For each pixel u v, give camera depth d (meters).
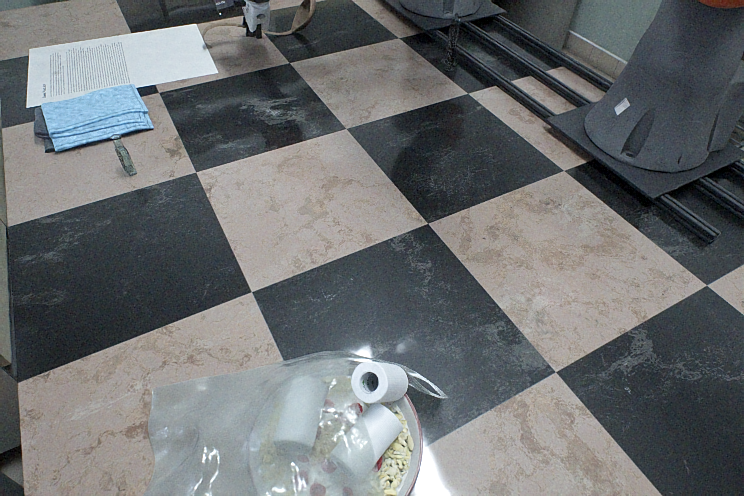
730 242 0.837
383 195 0.896
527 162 0.974
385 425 0.527
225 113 1.065
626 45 2.543
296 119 1.056
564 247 0.819
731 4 0.713
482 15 1.384
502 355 0.678
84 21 1.354
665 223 0.865
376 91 1.142
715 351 0.691
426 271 0.777
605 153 0.957
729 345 0.698
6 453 1.262
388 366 0.549
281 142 0.998
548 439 0.600
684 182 0.902
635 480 0.570
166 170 0.929
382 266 0.781
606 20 2.597
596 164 0.975
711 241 0.832
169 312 0.712
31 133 0.998
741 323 0.724
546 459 0.584
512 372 0.661
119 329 0.691
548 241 0.828
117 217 0.841
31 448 0.578
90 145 0.976
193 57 1.230
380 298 0.739
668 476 0.574
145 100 1.092
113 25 1.342
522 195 0.906
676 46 0.822
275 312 0.717
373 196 0.894
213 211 0.857
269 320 0.707
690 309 0.739
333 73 1.194
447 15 1.356
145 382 0.638
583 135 0.996
